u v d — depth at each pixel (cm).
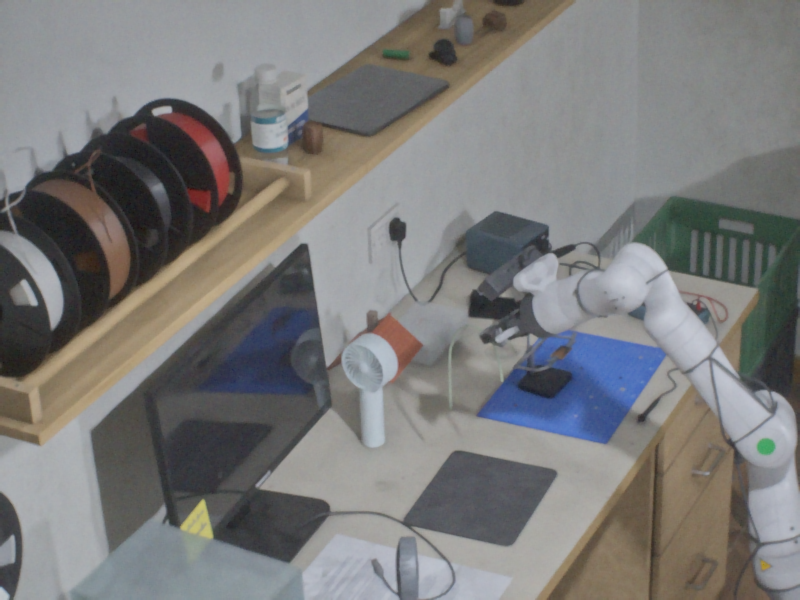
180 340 308.7
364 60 340.7
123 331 258.9
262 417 305.6
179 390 281.9
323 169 301.5
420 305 377.4
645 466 351.4
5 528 211.2
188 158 267.0
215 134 271.1
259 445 305.5
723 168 479.1
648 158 487.8
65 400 243.9
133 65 281.7
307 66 328.6
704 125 476.3
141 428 303.1
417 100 322.1
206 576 303.0
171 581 302.1
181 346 309.4
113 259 249.4
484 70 336.3
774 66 460.5
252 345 300.6
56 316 243.4
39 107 263.2
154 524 312.1
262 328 303.0
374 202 361.5
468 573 301.6
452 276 387.4
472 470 326.2
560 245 453.1
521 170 422.9
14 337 241.2
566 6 364.7
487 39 347.8
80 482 290.3
